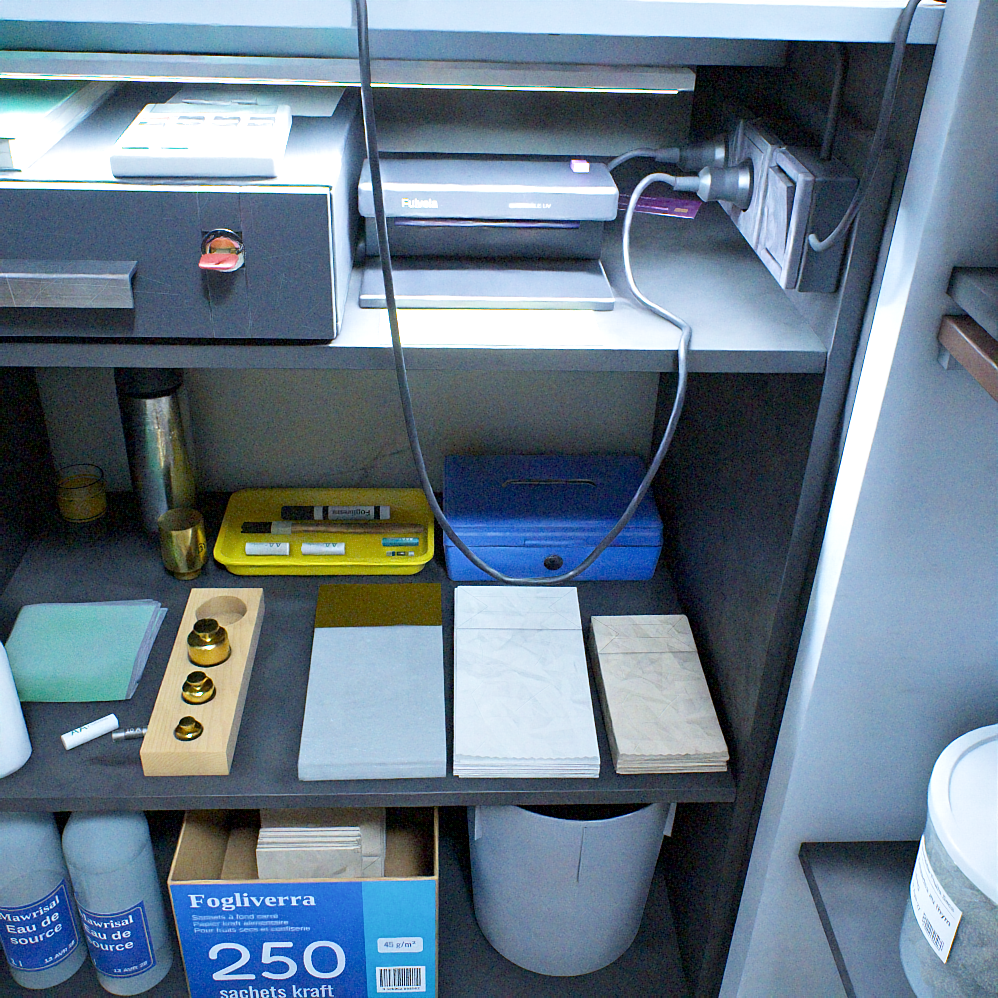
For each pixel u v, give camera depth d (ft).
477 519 3.980
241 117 2.509
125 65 2.191
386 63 2.244
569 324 2.576
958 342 2.172
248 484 4.583
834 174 2.326
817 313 2.581
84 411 4.368
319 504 4.454
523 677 3.521
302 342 2.455
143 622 3.780
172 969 3.892
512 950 3.910
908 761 2.946
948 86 2.049
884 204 2.319
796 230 2.378
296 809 3.921
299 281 2.328
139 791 3.180
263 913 3.516
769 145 2.553
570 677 3.531
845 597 2.636
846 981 2.757
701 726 3.339
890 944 2.821
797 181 2.353
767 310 2.707
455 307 2.641
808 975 3.434
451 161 2.748
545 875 3.582
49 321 2.349
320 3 2.012
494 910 3.862
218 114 2.526
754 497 3.089
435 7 2.025
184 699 3.376
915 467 2.448
